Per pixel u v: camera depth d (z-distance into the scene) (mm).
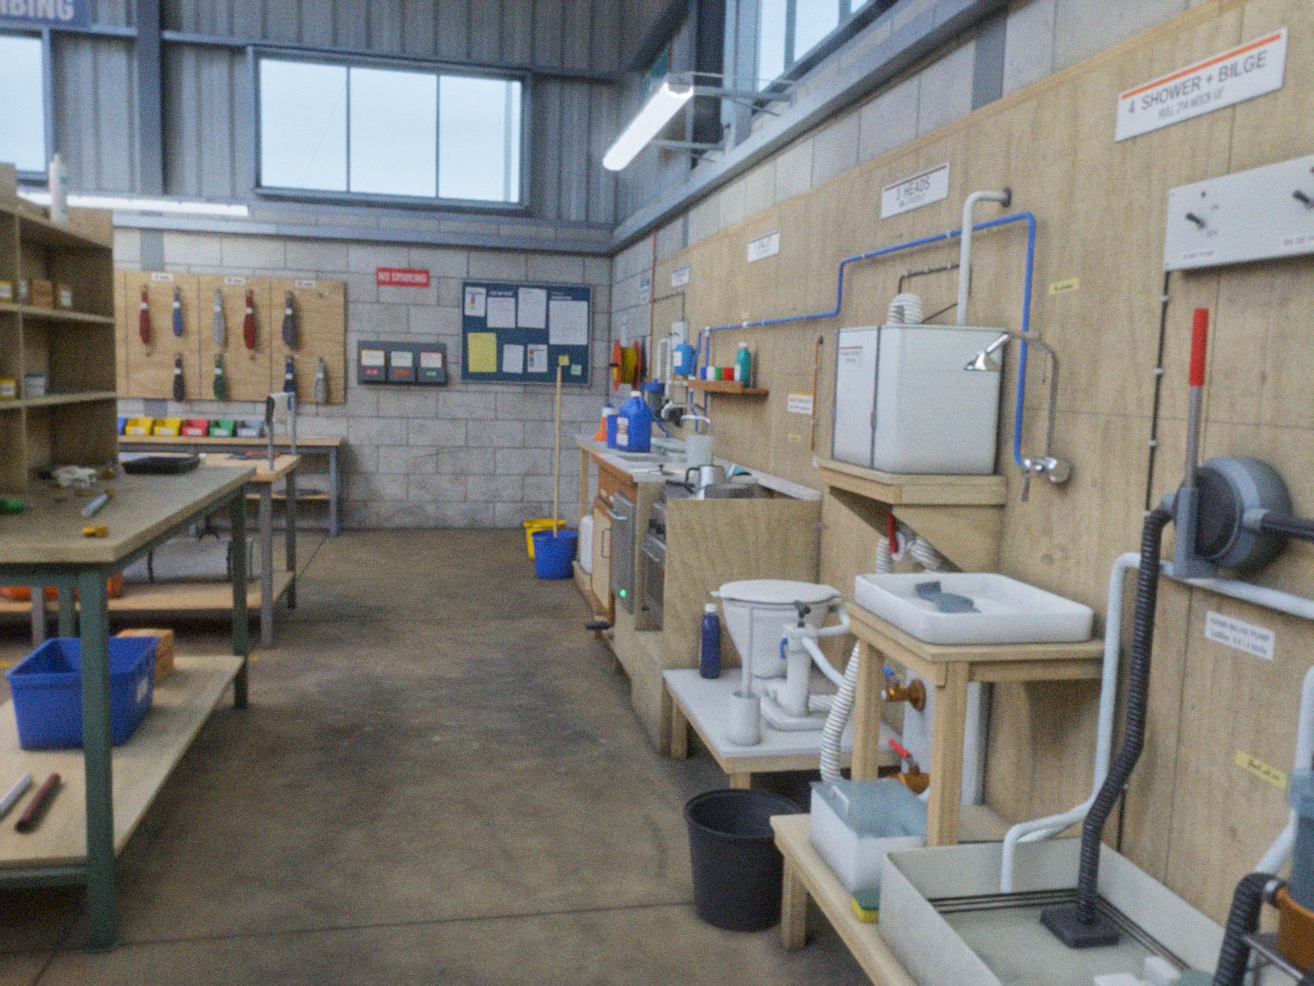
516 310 8395
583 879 2732
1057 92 2271
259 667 4513
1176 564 1705
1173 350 1905
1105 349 2099
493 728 3849
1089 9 2274
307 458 8213
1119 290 2058
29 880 2294
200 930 2429
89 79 7769
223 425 7916
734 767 2851
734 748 2861
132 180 7918
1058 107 2266
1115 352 2068
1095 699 2121
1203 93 1830
